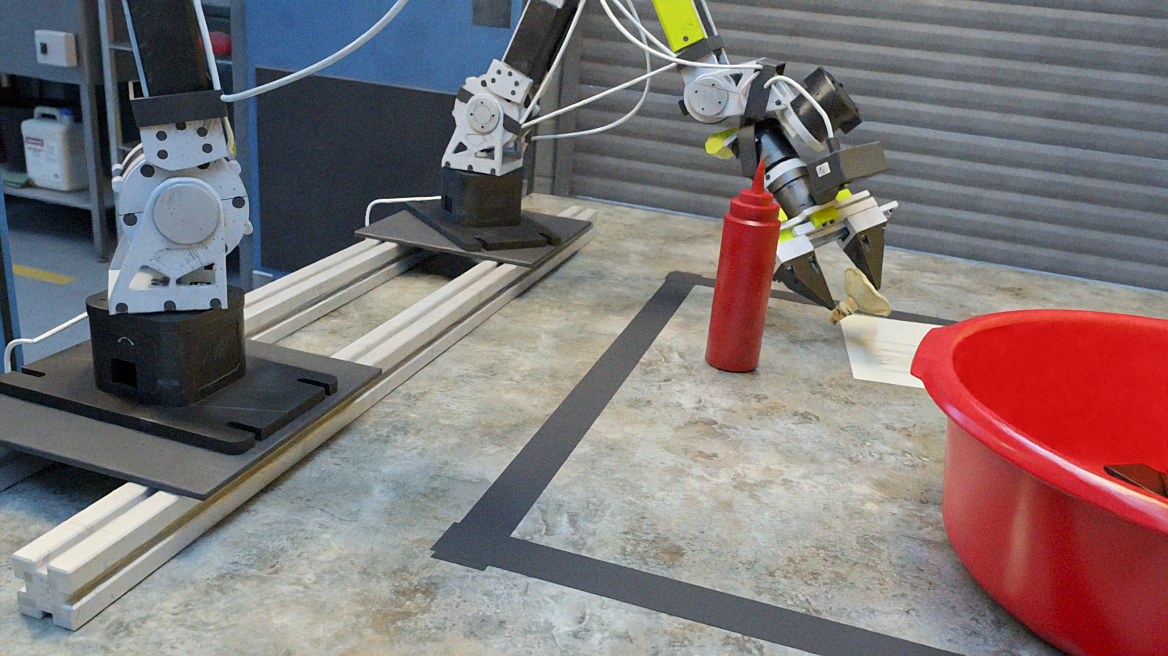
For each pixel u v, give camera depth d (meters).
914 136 2.955
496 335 1.040
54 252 3.502
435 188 2.588
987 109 2.879
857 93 2.983
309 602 0.600
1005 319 0.787
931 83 2.904
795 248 1.047
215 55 3.116
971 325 0.760
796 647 0.599
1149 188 2.797
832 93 1.048
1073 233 2.895
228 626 0.573
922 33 2.869
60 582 0.546
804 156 3.079
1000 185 2.920
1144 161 2.780
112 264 0.730
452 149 1.201
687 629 0.607
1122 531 0.544
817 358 1.058
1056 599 0.591
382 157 2.612
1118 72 2.743
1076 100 2.794
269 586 0.611
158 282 0.714
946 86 2.893
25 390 0.709
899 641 0.613
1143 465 0.794
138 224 0.666
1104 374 0.821
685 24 1.068
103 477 0.712
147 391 0.700
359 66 2.559
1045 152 2.852
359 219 2.695
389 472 0.754
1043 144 2.860
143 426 0.682
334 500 0.710
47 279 3.242
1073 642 0.590
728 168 3.169
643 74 3.175
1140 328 0.811
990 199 2.939
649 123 3.208
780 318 1.170
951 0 2.823
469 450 0.798
